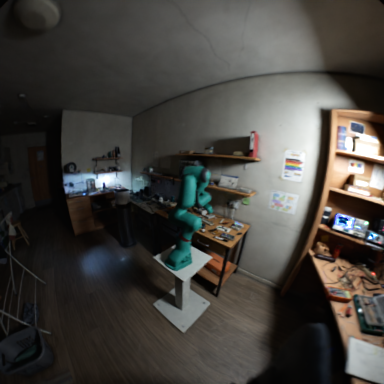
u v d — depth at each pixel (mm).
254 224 1480
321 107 799
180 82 1441
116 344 678
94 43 571
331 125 732
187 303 1172
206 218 1645
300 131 993
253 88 1171
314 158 961
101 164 2631
